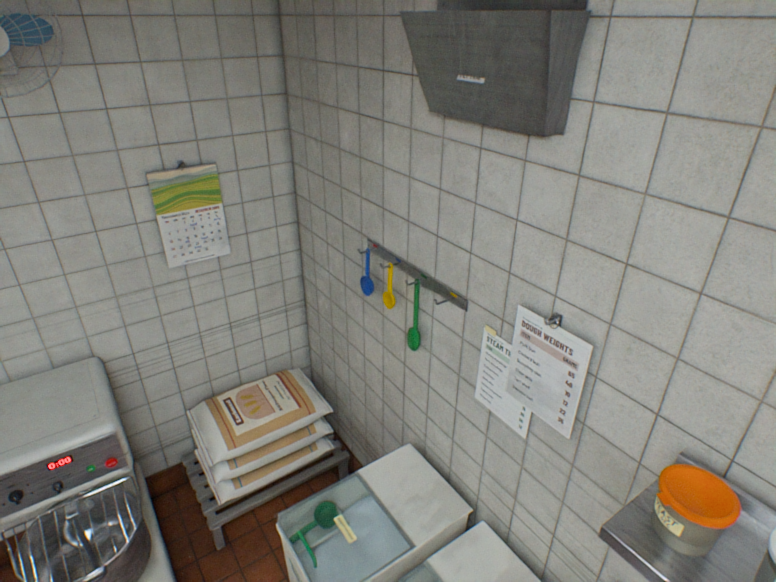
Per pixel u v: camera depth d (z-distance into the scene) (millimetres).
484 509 1753
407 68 1446
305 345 2828
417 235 1635
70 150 1812
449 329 1630
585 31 969
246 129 2143
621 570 1283
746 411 912
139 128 1909
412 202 1608
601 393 1180
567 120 1056
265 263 2464
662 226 948
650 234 972
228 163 2158
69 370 2016
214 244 2253
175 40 1859
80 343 2111
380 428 2315
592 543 1345
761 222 810
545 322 1197
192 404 2557
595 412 1211
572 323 1195
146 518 2154
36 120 1720
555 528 1457
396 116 1553
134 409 2381
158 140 1964
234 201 2243
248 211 2301
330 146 1968
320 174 2111
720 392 942
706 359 947
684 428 1025
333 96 1842
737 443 942
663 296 985
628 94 933
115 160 1907
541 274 1234
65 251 1936
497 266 1358
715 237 875
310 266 2488
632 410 1120
